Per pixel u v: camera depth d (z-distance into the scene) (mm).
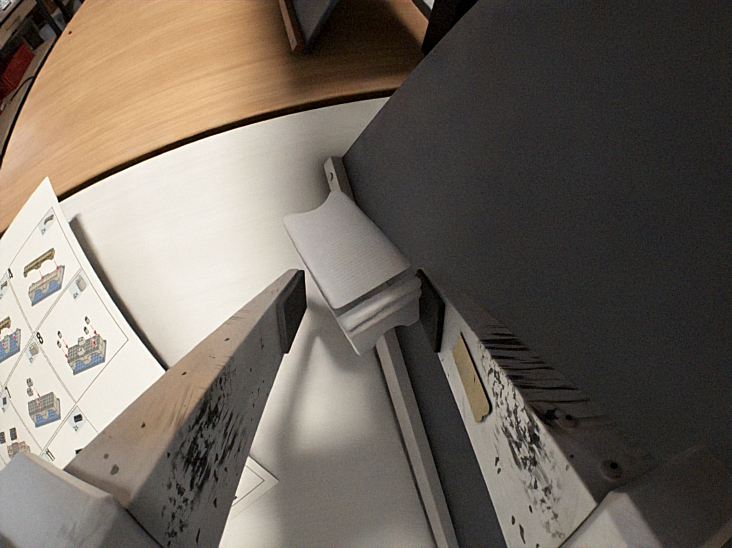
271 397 182
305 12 241
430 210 151
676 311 63
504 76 103
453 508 153
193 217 208
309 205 217
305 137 232
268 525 157
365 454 177
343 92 248
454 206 138
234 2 288
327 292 80
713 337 52
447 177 139
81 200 204
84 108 232
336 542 158
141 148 221
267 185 219
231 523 155
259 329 62
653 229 69
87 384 144
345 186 204
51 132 222
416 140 151
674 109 54
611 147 76
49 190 148
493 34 102
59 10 1024
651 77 57
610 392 83
